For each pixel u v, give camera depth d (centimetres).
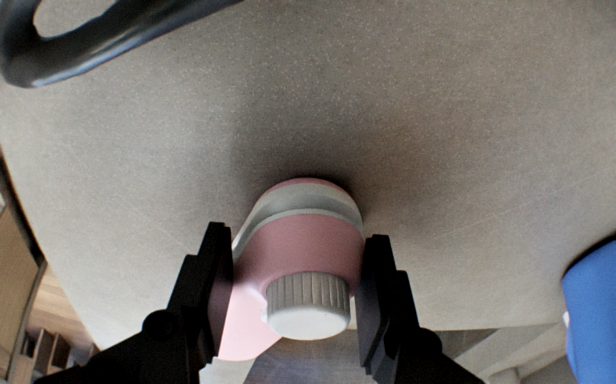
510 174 13.6
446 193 14.3
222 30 9.2
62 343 280.1
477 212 15.3
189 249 16.5
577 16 8.2
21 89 9.5
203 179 13.3
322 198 12.2
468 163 13.1
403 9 8.8
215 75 10.2
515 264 19.1
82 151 11.9
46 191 13.4
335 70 10.3
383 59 10.0
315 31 9.4
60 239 15.9
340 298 10.6
